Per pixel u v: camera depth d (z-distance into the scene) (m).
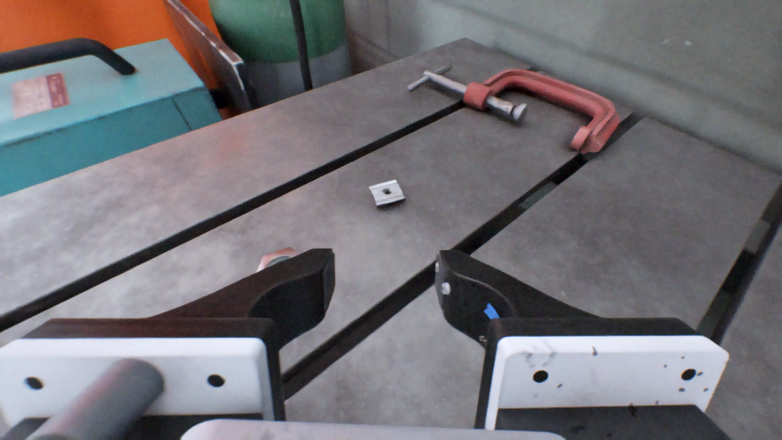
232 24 0.487
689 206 0.261
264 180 0.271
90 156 0.425
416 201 0.258
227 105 0.596
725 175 0.288
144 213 0.244
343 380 0.171
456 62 0.427
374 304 0.200
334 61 0.575
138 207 0.248
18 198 0.251
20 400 0.051
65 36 0.607
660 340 0.059
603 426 0.055
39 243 0.224
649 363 0.057
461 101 0.366
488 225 0.254
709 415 0.164
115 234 0.231
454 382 0.172
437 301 0.202
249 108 0.445
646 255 0.228
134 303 0.197
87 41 0.429
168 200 0.253
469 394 0.168
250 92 0.425
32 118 0.397
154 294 0.201
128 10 0.660
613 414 0.058
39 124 0.389
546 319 0.064
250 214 0.246
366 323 0.490
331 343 0.190
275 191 0.268
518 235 0.238
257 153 0.294
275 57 0.517
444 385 0.170
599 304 0.203
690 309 0.202
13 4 0.547
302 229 0.237
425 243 0.231
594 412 0.058
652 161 0.299
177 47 0.725
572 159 0.302
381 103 0.355
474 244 0.592
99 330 0.055
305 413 0.161
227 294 0.087
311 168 0.282
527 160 0.296
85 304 0.196
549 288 0.210
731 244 0.237
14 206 0.246
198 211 0.247
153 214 0.244
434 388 0.169
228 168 0.280
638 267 0.222
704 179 0.283
